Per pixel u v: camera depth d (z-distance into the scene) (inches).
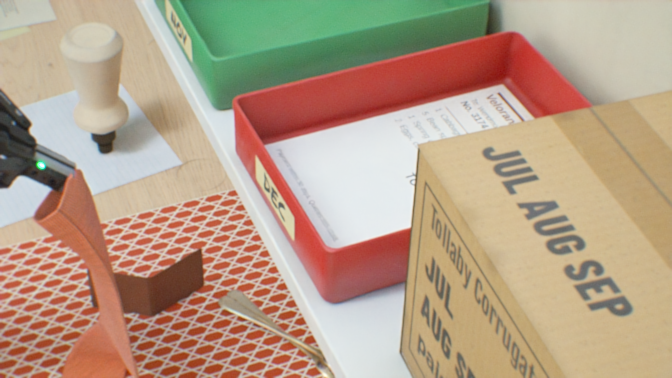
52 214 37.25
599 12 33.36
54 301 51.49
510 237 22.88
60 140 59.84
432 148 24.83
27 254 53.62
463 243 23.71
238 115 33.42
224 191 57.19
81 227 38.19
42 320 50.64
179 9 37.39
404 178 33.83
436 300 25.95
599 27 33.55
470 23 38.18
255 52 35.51
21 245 54.04
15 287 52.06
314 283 30.72
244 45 38.97
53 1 69.58
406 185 33.60
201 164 58.80
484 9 38.04
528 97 37.00
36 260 53.35
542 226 23.16
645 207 23.64
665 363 20.61
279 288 52.42
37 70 64.38
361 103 35.91
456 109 36.34
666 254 22.65
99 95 55.84
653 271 22.32
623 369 20.46
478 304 23.64
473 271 23.50
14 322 50.52
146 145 59.71
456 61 36.47
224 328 50.57
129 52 65.88
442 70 36.46
